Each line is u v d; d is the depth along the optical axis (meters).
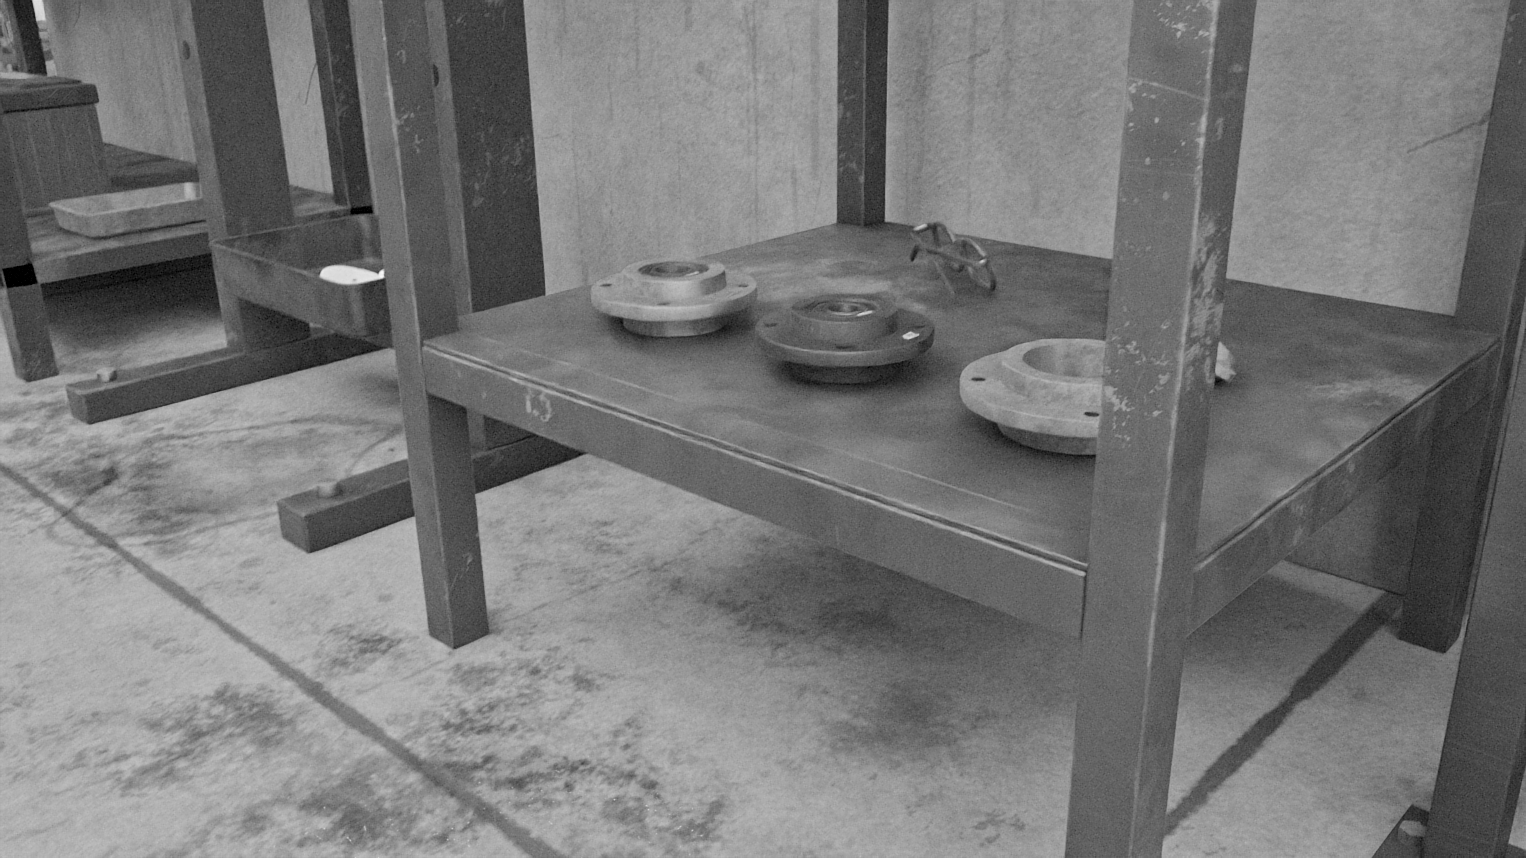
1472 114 0.939
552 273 1.744
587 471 1.345
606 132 1.593
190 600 1.094
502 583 1.115
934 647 1.004
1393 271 1.005
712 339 0.914
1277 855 0.774
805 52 1.346
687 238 1.544
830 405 0.783
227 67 1.515
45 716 0.933
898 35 1.261
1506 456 0.666
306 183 2.138
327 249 1.574
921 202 1.296
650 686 0.958
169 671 0.988
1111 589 0.574
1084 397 0.692
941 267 1.099
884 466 0.693
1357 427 0.736
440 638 1.018
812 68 1.345
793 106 1.376
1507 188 0.869
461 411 0.963
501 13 1.187
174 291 2.063
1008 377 0.721
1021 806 0.821
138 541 1.204
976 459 0.700
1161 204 0.509
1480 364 0.865
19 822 0.821
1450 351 0.864
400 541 1.195
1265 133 1.044
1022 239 1.227
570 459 1.376
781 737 0.895
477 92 1.188
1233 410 0.765
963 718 0.913
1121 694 0.585
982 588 0.626
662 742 0.892
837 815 0.815
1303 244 1.047
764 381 0.827
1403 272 1.001
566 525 1.222
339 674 0.981
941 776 0.851
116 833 0.809
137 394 1.526
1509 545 0.677
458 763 0.873
